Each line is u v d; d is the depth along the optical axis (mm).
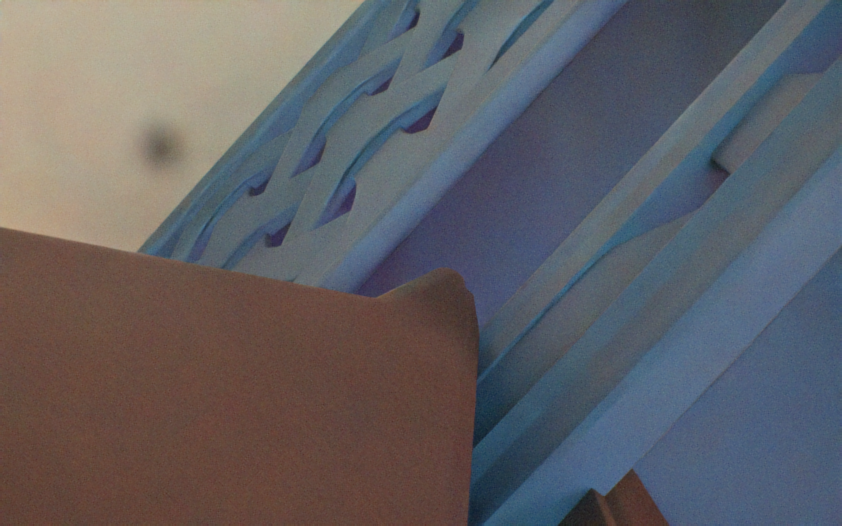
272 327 52
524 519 71
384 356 61
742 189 74
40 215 176
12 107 170
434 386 63
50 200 176
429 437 55
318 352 54
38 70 170
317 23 176
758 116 80
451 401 63
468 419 65
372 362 58
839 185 69
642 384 70
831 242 70
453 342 75
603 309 78
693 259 73
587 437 71
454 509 51
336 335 58
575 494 72
